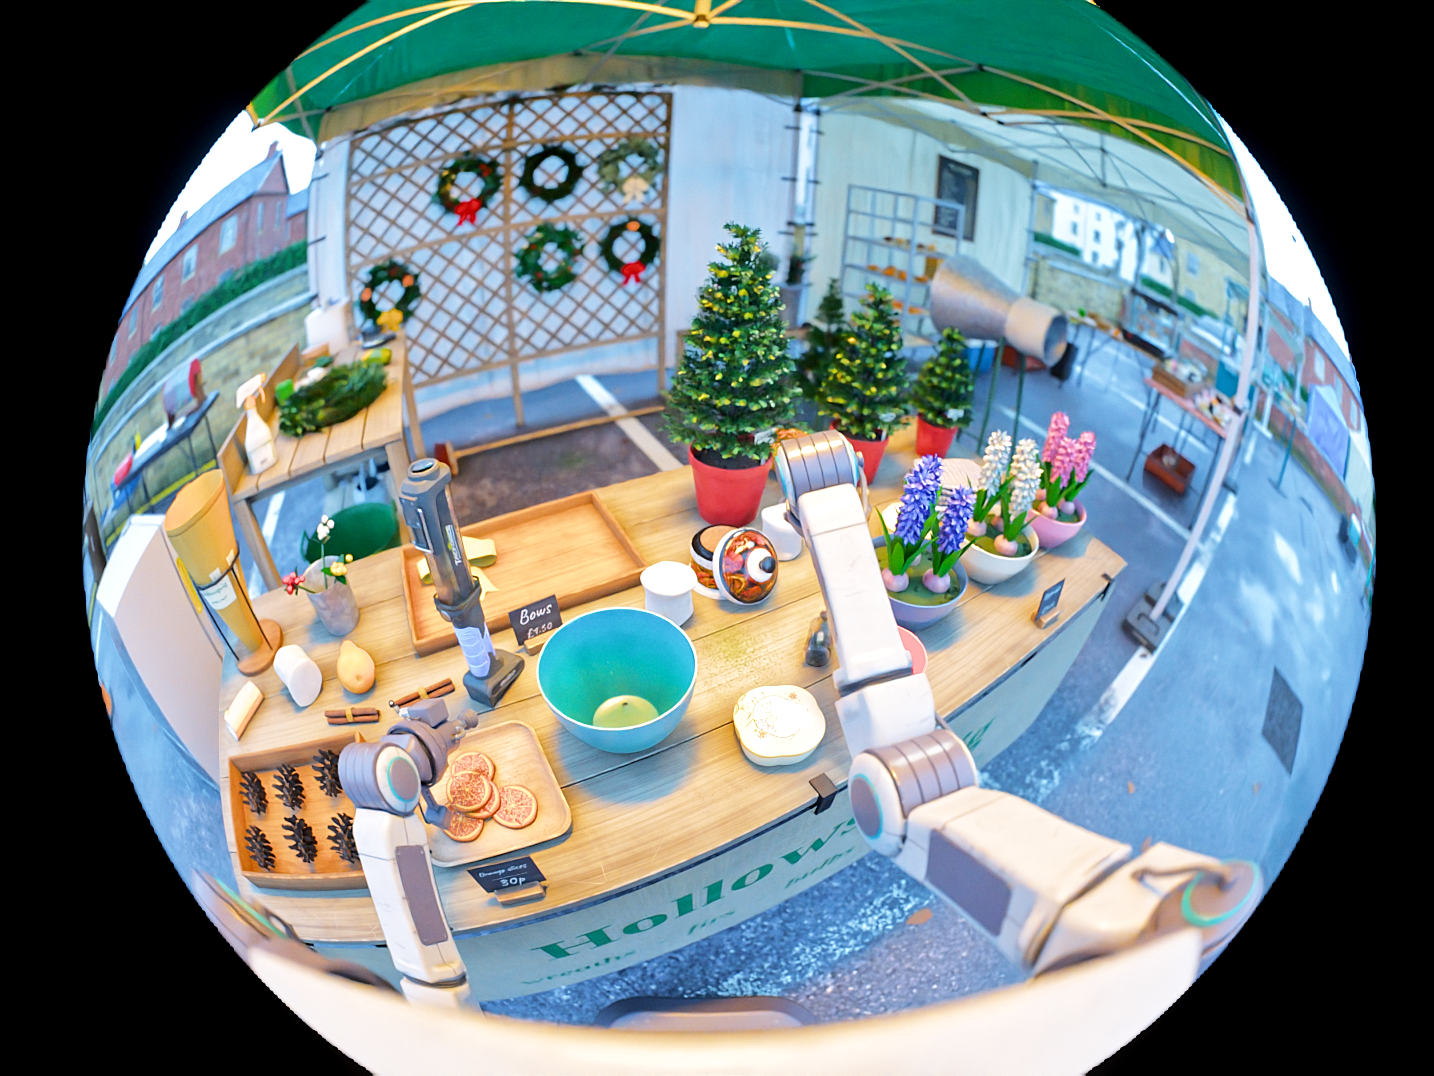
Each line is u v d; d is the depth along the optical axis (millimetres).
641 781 620
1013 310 2083
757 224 3155
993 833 274
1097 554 1025
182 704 770
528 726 648
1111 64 742
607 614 687
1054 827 255
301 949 88
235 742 508
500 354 2822
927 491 710
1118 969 62
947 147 3340
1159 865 163
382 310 2160
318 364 1438
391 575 877
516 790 576
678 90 2335
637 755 650
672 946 803
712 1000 736
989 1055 54
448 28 1134
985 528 929
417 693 661
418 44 1153
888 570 814
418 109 1549
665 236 2807
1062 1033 50
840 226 3452
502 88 1829
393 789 354
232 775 428
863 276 3800
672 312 3232
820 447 513
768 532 950
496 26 1311
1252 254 809
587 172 2455
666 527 1032
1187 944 52
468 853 498
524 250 2394
